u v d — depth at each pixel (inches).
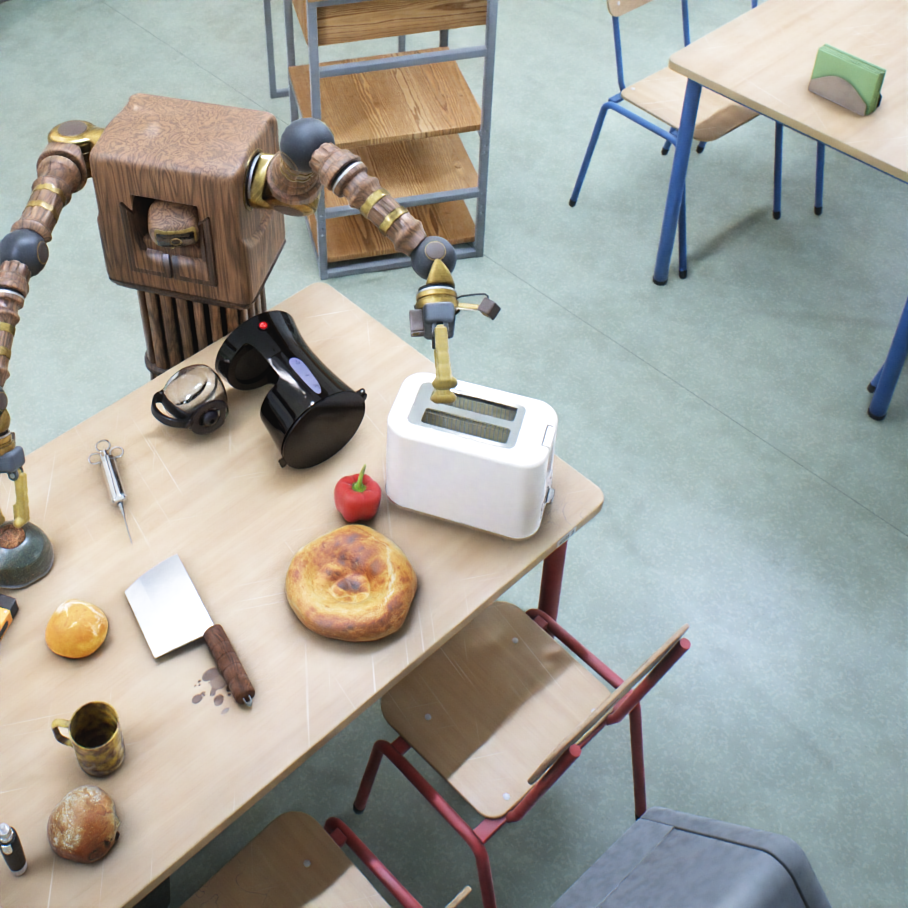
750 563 110.82
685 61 122.79
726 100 137.57
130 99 99.99
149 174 93.35
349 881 77.14
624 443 122.55
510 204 153.72
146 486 90.02
